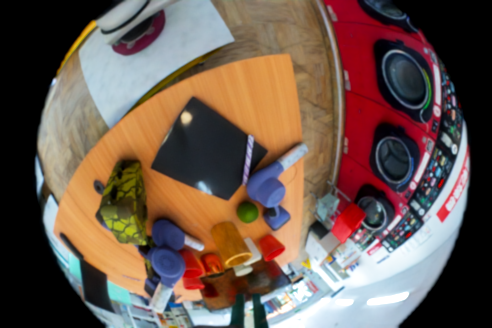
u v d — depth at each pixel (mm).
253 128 356
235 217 487
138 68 246
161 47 246
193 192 367
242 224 524
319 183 2249
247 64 267
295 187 554
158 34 204
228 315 3293
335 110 1570
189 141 291
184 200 365
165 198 335
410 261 698
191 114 266
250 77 286
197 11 213
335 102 1500
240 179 402
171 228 314
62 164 341
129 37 125
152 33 177
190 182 338
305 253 4704
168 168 295
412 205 843
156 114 237
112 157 216
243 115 328
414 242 732
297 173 517
